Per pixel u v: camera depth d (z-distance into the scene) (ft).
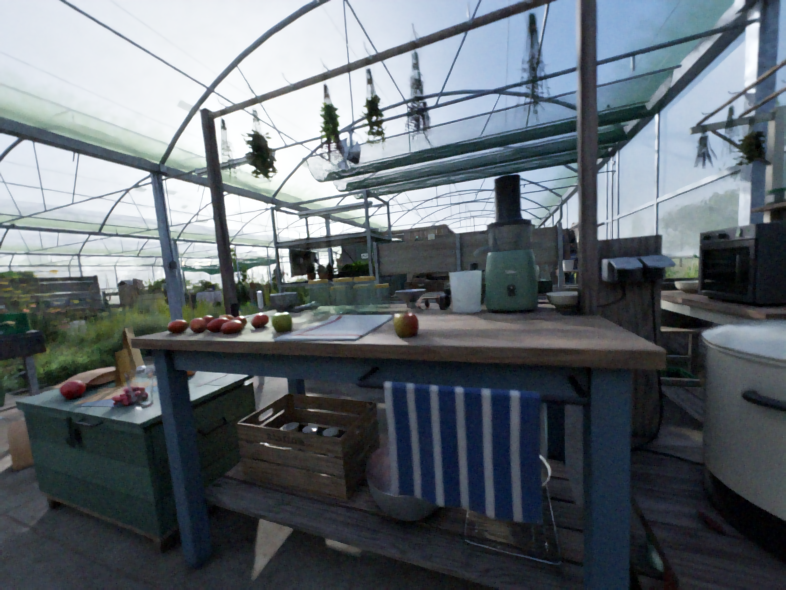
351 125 16.249
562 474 3.576
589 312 2.685
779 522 1.755
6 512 4.618
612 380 1.767
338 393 8.387
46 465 4.430
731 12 6.433
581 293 2.695
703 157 5.225
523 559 2.582
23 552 3.862
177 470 3.360
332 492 3.422
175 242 31.710
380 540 2.862
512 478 1.734
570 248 19.829
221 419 4.419
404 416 1.946
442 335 2.273
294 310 4.515
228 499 3.548
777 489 1.738
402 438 1.972
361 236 8.601
